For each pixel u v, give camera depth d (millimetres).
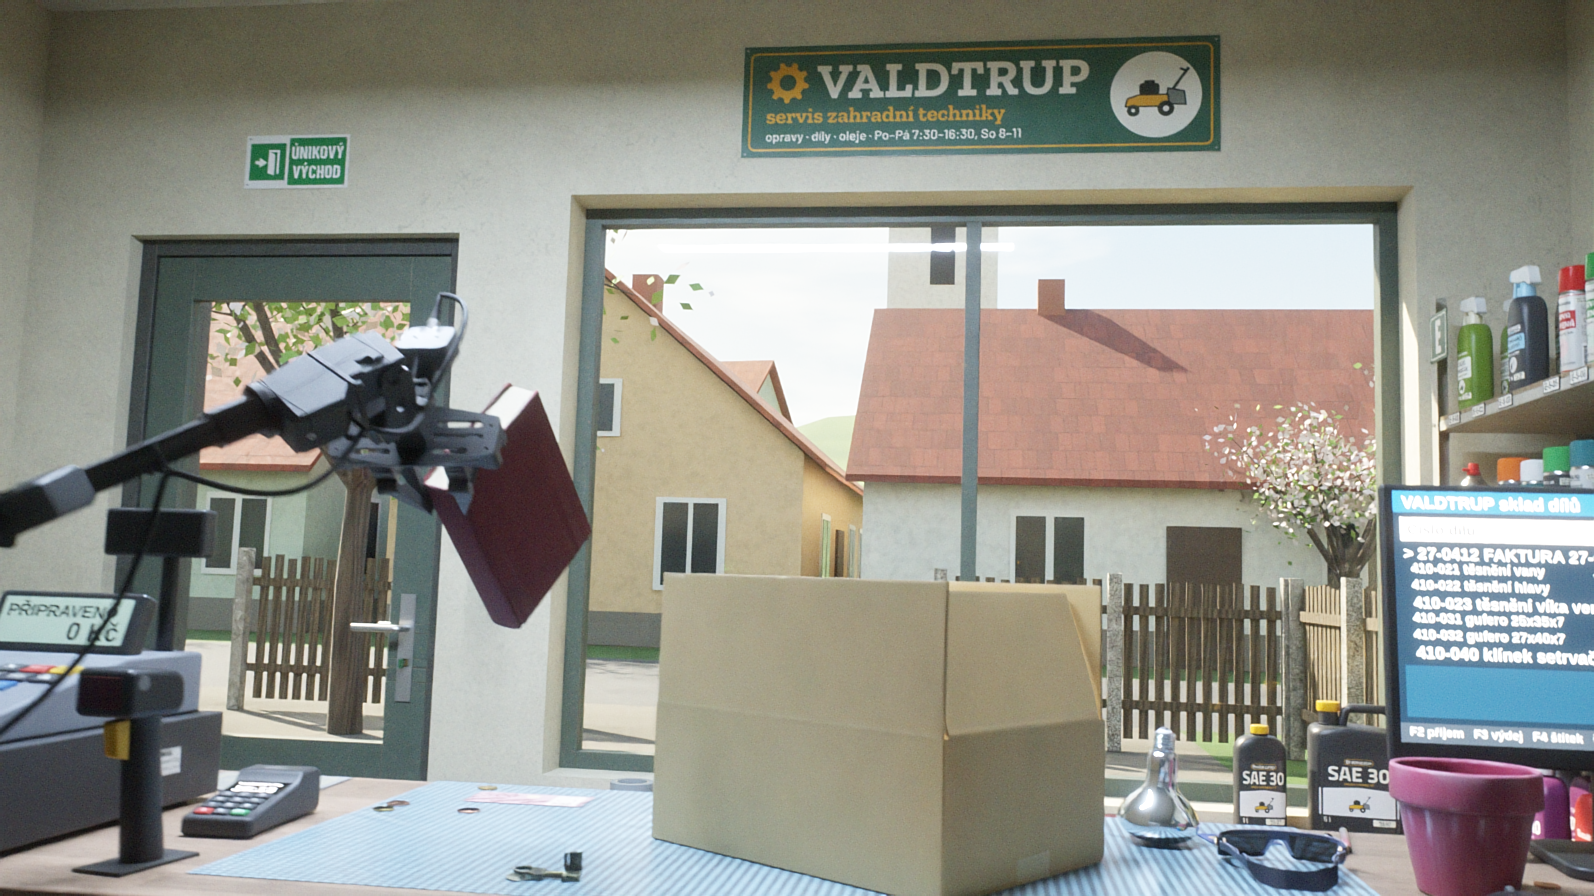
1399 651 1498
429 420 1145
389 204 3453
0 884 1160
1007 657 1312
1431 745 1476
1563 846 1488
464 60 3467
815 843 1280
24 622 1517
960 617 1277
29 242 3580
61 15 3650
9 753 1259
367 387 1041
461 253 3410
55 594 1531
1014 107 3245
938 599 1210
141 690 1213
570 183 3389
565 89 3419
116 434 3503
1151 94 3202
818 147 3304
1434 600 1502
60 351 3539
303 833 1411
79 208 3578
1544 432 2869
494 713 3267
